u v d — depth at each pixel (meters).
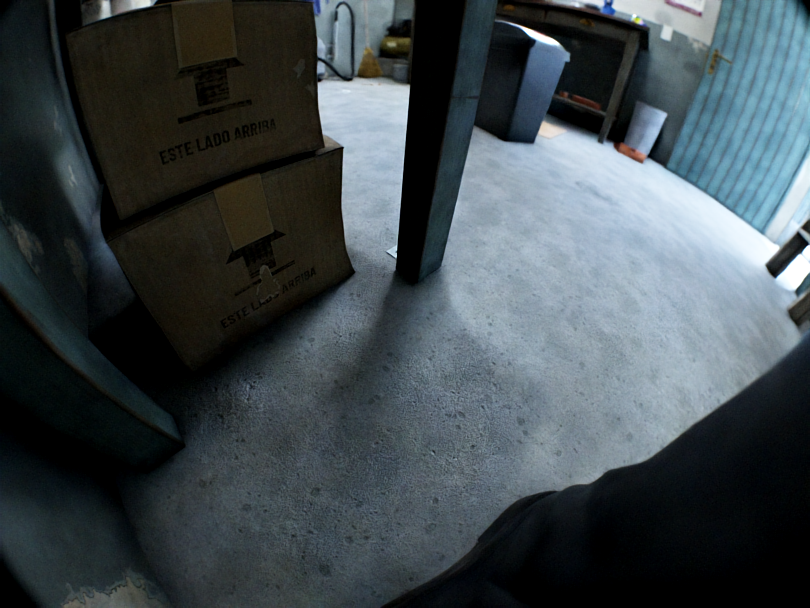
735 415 0.055
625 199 0.846
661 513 0.058
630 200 0.851
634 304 0.446
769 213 1.061
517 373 0.336
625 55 1.150
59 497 0.089
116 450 0.156
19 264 0.080
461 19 0.194
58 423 0.104
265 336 0.343
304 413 0.280
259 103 0.204
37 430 0.106
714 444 0.056
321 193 0.313
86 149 0.582
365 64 2.557
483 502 0.227
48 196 0.268
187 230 0.214
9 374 0.068
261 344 0.334
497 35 0.866
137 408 0.174
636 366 0.347
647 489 0.077
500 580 0.118
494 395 0.313
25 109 0.179
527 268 0.487
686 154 1.417
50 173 0.286
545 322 0.400
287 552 0.179
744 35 0.617
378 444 0.266
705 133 1.230
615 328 0.400
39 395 0.089
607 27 1.118
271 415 0.273
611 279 0.492
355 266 0.452
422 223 0.364
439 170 0.311
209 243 0.236
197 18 0.126
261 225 0.272
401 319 0.384
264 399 0.285
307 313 0.377
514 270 0.480
